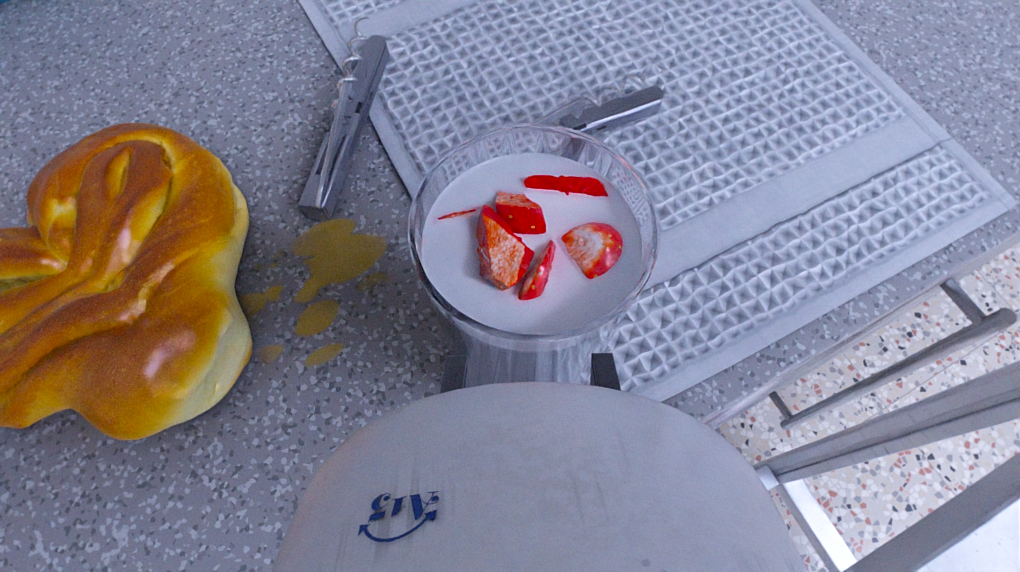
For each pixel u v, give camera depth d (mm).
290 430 258
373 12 363
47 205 250
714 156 314
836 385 1175
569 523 63
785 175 308
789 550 72
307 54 353
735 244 291
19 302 239
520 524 63
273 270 291
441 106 330
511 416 78
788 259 287
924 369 1185
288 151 322
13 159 323
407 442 78
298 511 82
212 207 267
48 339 232
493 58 345
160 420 240
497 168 181
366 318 280
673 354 268
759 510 74
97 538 240
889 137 318
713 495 71
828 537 930
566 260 167
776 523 75
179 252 248
